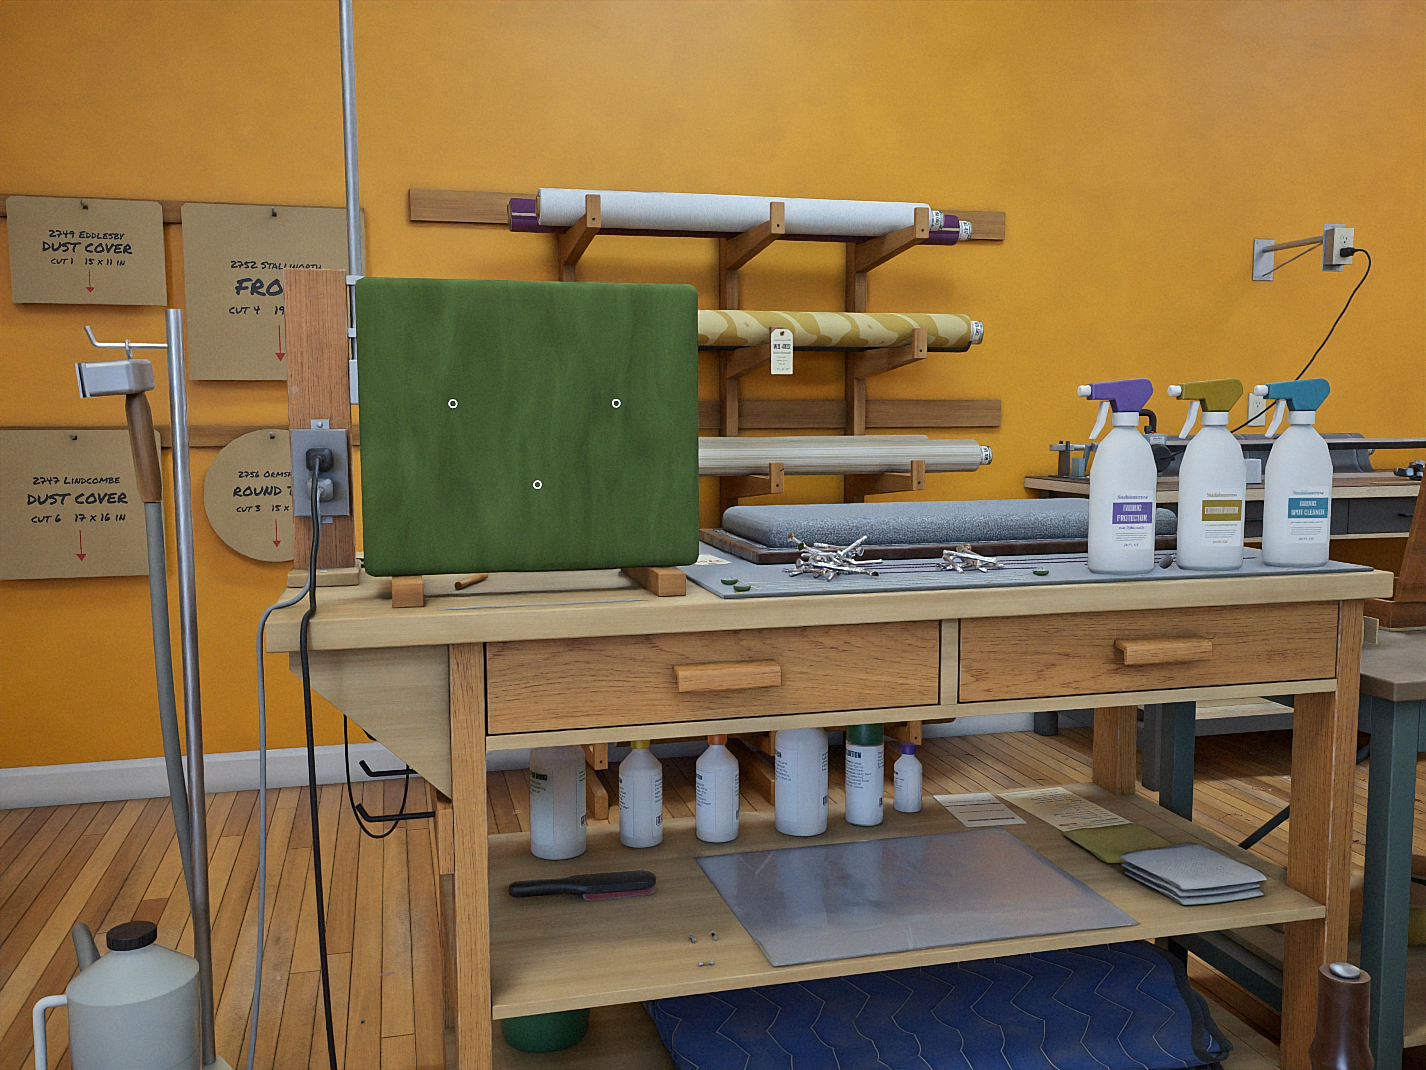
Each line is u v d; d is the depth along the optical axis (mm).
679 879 1912
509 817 3396
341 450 1636
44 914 2767
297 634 1380
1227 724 3658
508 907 1808
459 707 1464
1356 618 1772
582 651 1494
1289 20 4277
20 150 3351
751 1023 1835
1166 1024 1866
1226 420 1709
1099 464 1678
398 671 1461
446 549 1515
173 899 2843
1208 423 1712
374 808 3479
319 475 1631
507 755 3838
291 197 3531
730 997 1911
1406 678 1799
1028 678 1650
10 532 3389
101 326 3442
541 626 1448
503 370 1509
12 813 3459
